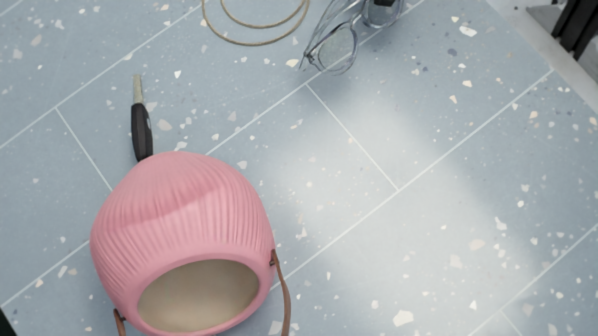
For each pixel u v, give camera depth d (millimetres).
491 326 713
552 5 1013
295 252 752
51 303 751
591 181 754
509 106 788
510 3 1081
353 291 735
